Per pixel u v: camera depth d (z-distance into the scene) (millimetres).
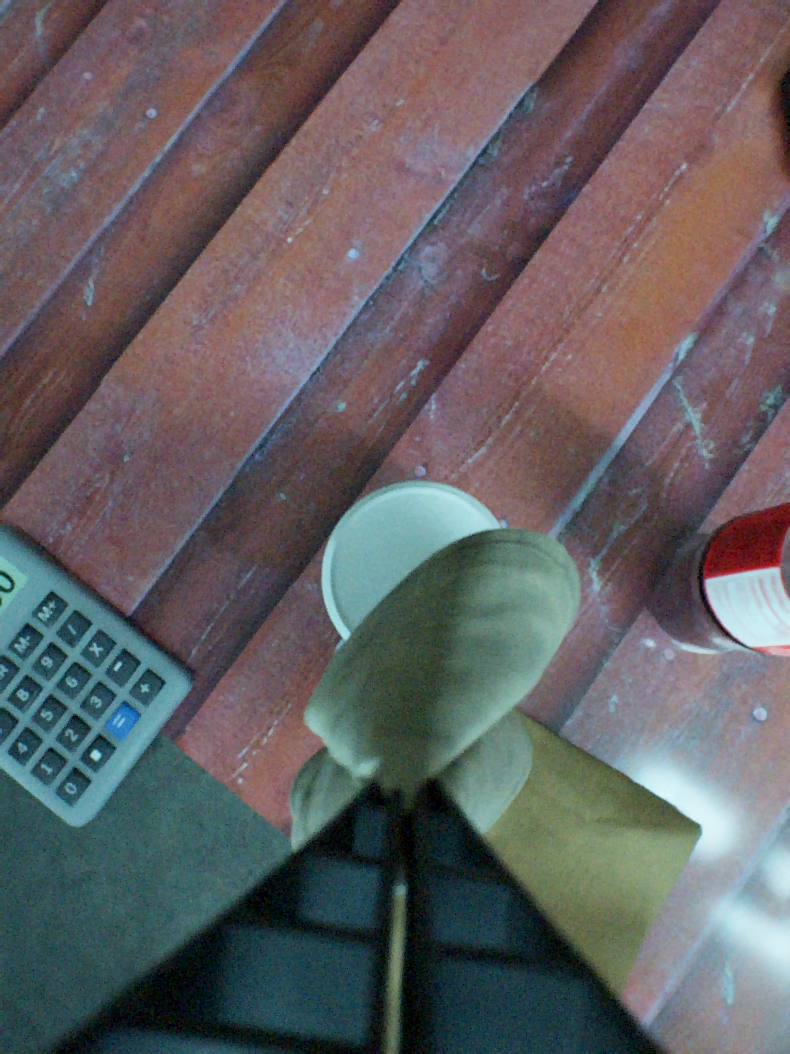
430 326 382
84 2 433
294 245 396
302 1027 70
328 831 90
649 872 316
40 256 408
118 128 417
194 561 373
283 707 357
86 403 391
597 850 320
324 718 159
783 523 223
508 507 364
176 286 398
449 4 412
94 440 388
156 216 406
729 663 343
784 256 372
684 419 363
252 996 70
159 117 416
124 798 359
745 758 336
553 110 396
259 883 77
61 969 349
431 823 98
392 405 377
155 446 384
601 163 389
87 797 348
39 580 358
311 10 419
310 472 375
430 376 378
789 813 331
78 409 391
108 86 422
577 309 377
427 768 113
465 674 138
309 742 354
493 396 373
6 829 362
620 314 375
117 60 424
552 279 381
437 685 134
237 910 71
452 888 83
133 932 349
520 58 402
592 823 322
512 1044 69
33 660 355
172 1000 62
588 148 391
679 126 388
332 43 414
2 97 427
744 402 362
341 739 137
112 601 373
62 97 423
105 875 354
